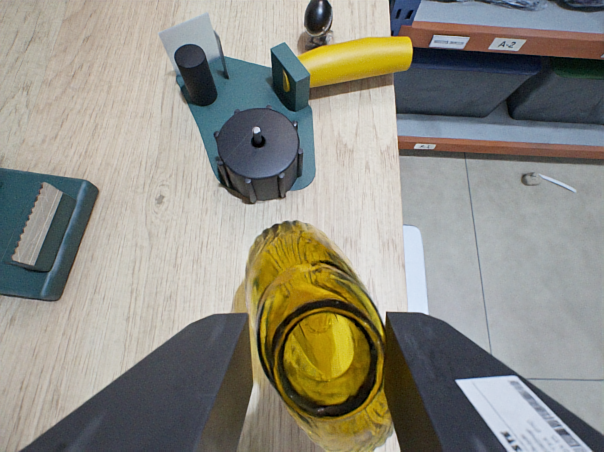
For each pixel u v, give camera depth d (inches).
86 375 9.68
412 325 3.42
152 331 10.14
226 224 11.31
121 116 12.36
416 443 2.60
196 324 3.51
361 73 12.21
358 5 14.73
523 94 42.90
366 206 11.80
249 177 9.93
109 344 9.96
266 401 9.73
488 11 28.66
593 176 49.37
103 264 10.67
